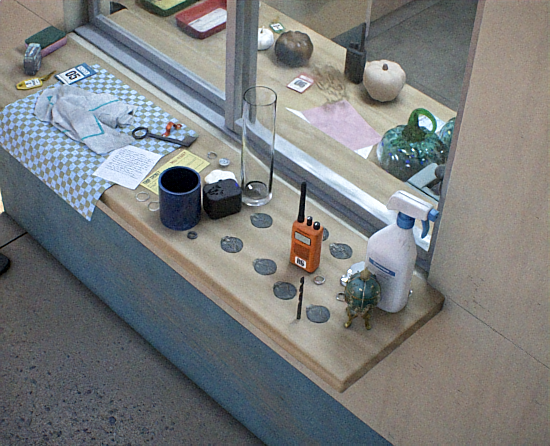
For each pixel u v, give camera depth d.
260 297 1.886
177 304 2.794
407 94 2.830
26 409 2.867
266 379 2.619
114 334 3.101
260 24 3.069
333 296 1.896
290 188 2.118
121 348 3.061
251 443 2.825
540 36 1.440
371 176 2.156
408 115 2.756
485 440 2.032
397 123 2.726
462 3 4.696
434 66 4.274
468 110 1.627
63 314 3.151
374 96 2.768
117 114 2.257
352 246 1.998
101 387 2.945
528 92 1.511
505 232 1.700
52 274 3.277
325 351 1.795
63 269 3.296
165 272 2.751
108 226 2.884
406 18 4.559
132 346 3.070
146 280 2.869
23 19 2.662
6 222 3.449
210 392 2.925
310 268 1.925
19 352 3.025
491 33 1.509
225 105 2.203
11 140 2.253
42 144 2.196
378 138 2.664
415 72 4.232
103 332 3.104
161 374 2.995
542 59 1.459
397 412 2.231
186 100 2.317
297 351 1.812
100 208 2.868
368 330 1.836
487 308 1.831
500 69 1.531
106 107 2.266
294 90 2.815
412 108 2.781
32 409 2.868
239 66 2.119
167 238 1.991
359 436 2.408
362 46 2.768
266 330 1.859
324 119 2.721
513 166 1.612
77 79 2.371
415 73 4.226
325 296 1.895
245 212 2.057
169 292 2.795
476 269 1.802
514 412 1.916
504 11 1.468
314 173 2.092
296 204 2.082
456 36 4.468
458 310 1.897
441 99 4.095
